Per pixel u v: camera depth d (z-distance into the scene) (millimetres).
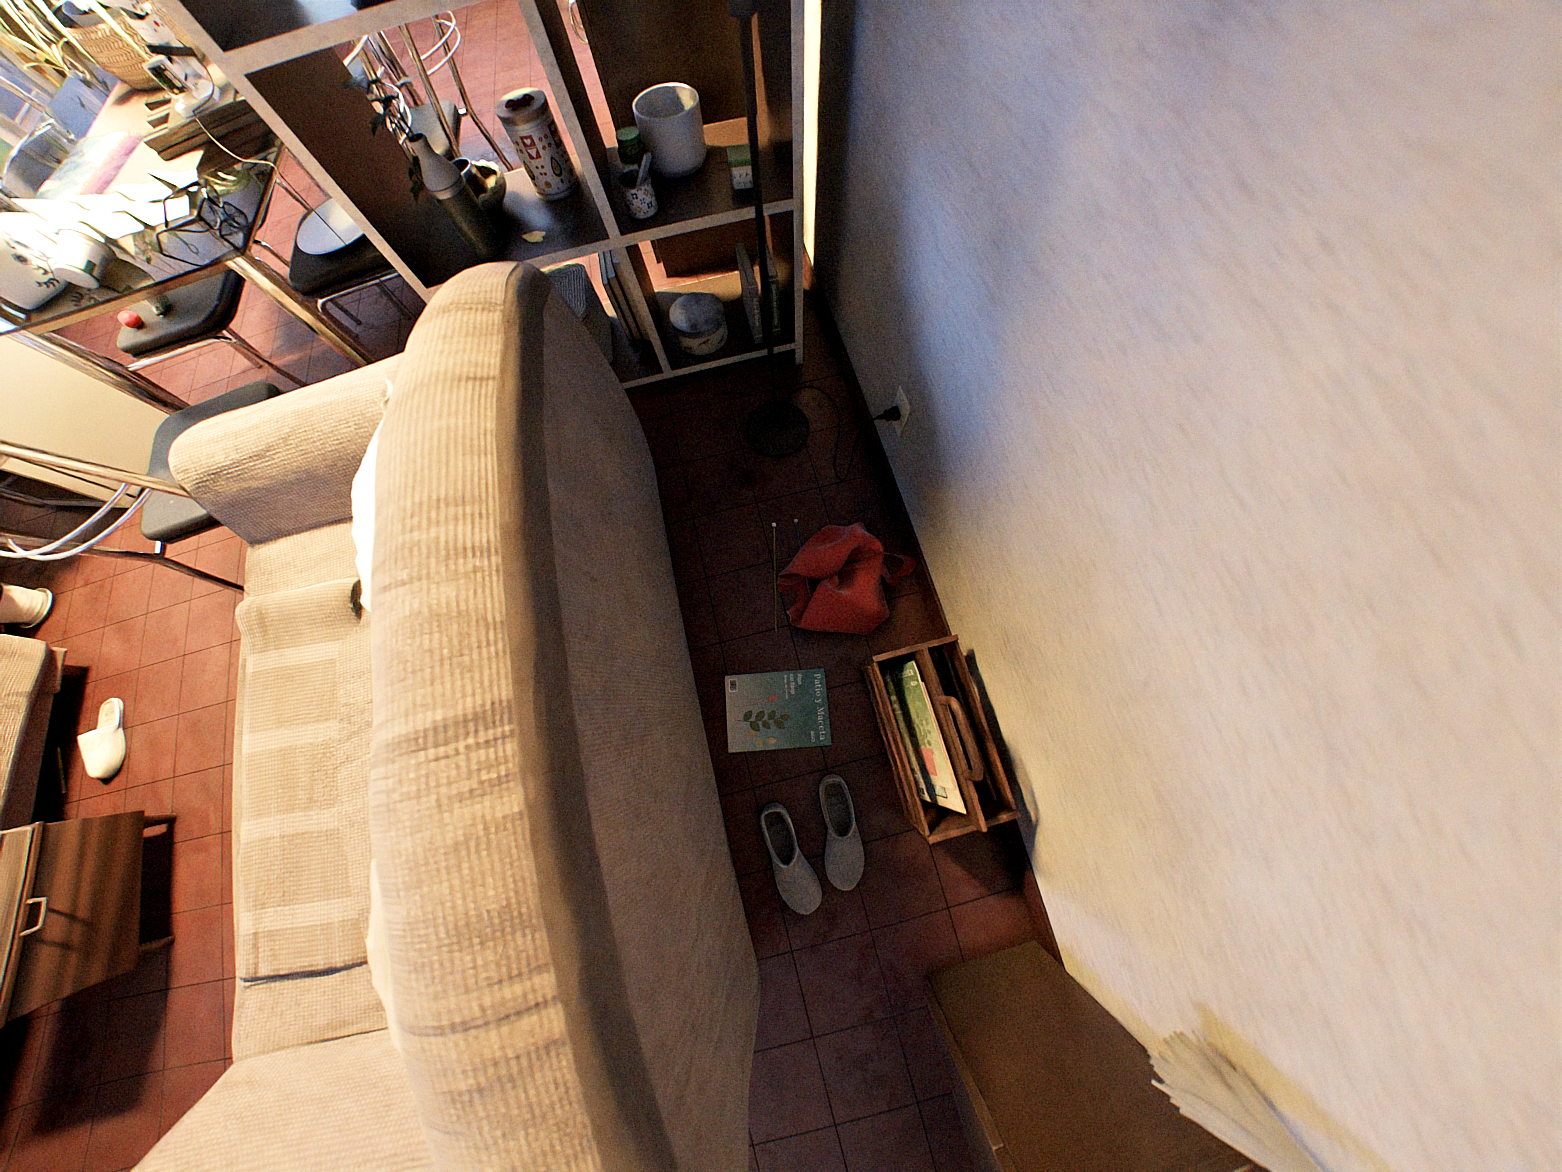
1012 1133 582
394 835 374
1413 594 264
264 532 845
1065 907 864
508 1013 345
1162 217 362
